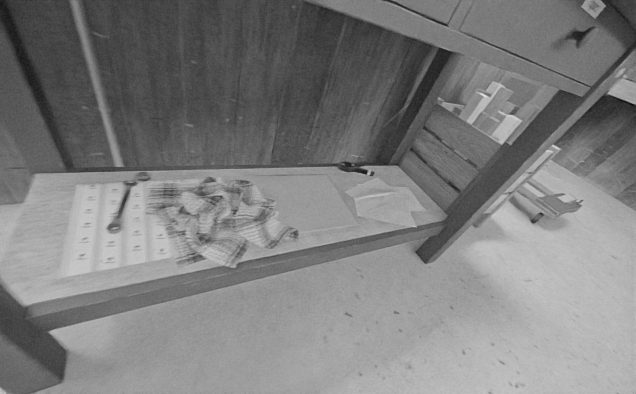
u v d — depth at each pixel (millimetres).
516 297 1059
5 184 684
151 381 536
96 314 461
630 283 1417
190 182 715
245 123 853
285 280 803
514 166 740
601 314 1141
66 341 543
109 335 572
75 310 431
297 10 688
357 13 259
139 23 576
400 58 932
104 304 451
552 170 2654
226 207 596
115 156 734
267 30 691
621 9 427
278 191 798
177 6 584
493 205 1225
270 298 745
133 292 468
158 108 712
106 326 583
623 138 2478
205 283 539
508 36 370
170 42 622
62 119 638
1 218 689
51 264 462
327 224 753
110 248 514
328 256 701
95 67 583
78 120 654
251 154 949
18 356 387
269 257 611
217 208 583
